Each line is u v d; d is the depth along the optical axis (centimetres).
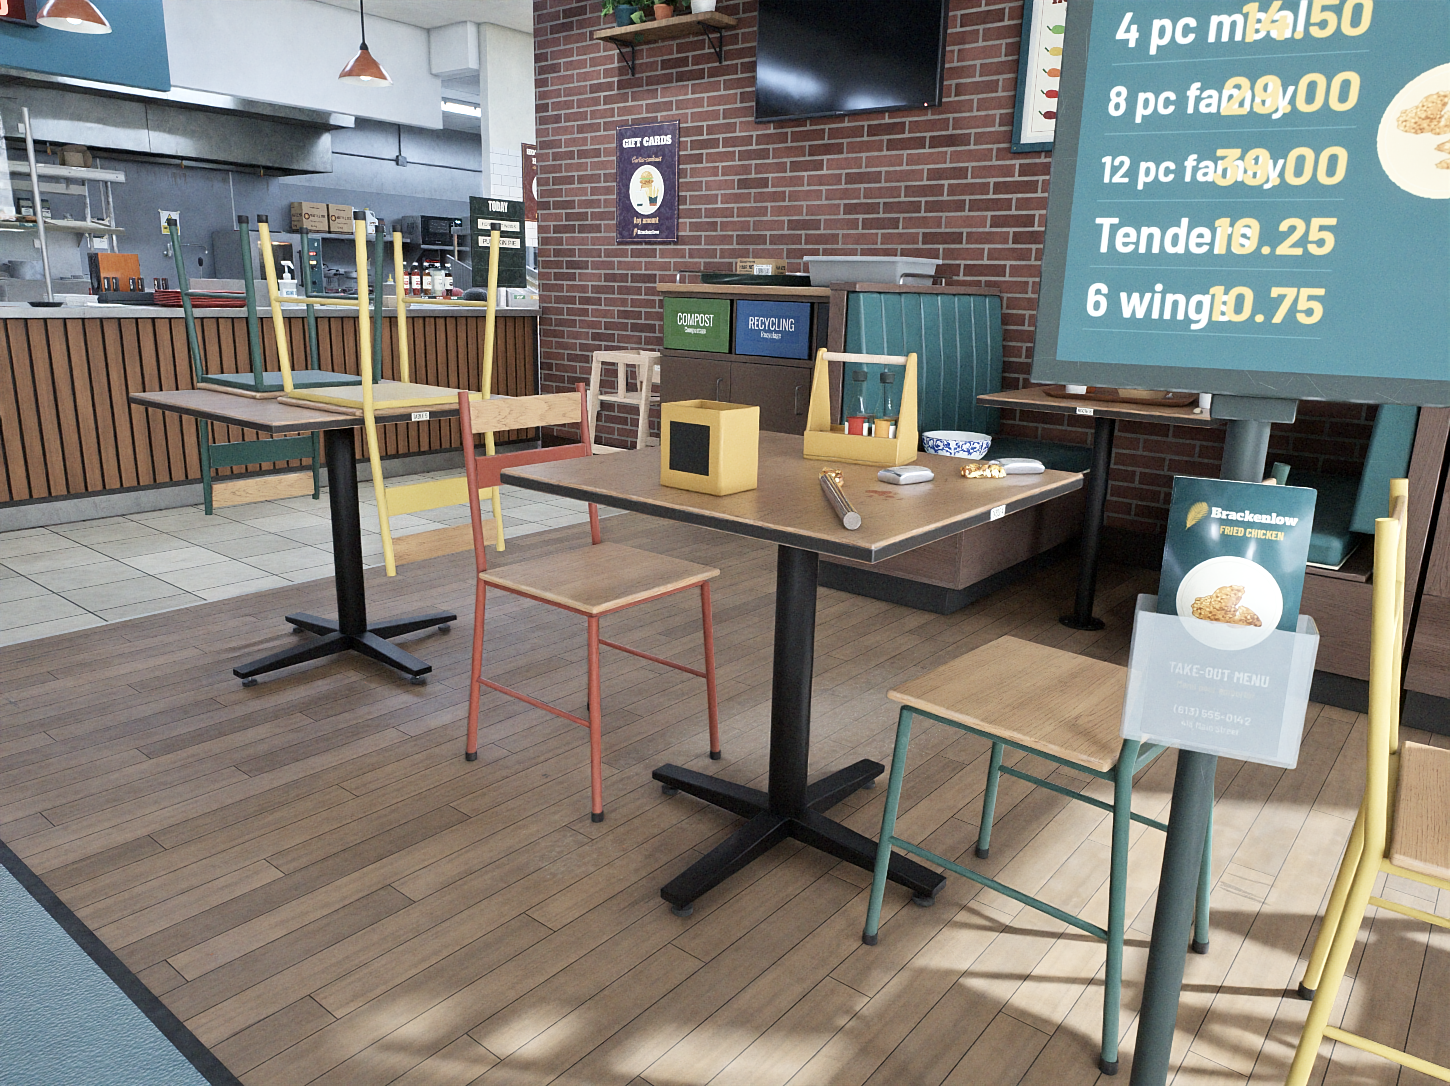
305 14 731.0
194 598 341.9
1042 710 153.8
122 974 157.8
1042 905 148.3
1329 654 274.7
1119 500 417.2
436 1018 151.0
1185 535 81.0
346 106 766.7
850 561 367.2
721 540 441.0
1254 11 72.3
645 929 173.3
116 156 875.0
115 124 797.7
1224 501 79.7
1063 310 81.7
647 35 514.8
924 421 388.1
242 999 153.8
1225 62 73.7
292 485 319.0
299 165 916.5
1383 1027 154.9
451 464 590.7
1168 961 91.5
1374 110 70.8
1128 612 356.4
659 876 189.0
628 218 557.2
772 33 468.8
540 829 204.0
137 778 219.7
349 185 1060.9
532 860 193.0
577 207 580.8
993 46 416.6
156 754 230.9
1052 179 80.0
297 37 729.4
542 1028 149.6
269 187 996.7
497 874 188.1
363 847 195.7
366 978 159.2
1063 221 80.4
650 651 304.9
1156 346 79.6
